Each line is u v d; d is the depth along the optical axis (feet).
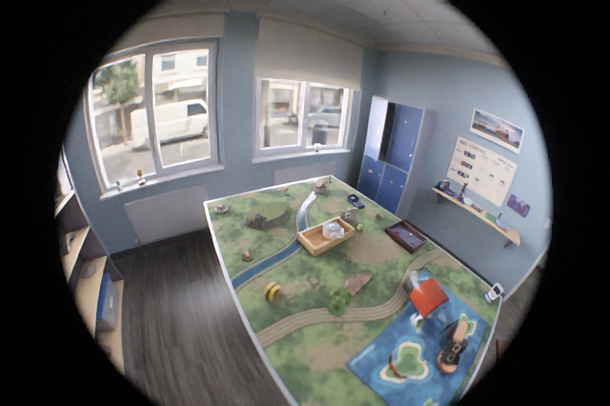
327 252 3.259
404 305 2.310
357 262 3.081
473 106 4.644
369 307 2.324
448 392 1.007
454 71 4.697
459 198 5.601
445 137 6.203
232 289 2.429
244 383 3.004
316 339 1.918
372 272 2.892
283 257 3.088
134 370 2.212
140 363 2.487
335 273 2.863
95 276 2.832
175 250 6.434
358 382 1.413
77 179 3.176
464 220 6.209
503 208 4.514
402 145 6.835
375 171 8.434
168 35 2.952
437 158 6.821
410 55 6.021
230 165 6.756
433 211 7.565
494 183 4.695
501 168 4.304
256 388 2.942
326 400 1.242
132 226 5.320
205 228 7.360
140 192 5.086
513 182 3.972
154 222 5.725
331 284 2.676
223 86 5.132
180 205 6.123
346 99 8.263
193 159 6.016
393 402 1.115
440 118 6.117
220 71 4.788
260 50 4.770
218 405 2.328
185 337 3.700
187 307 4.539
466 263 6.239
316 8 4.105
